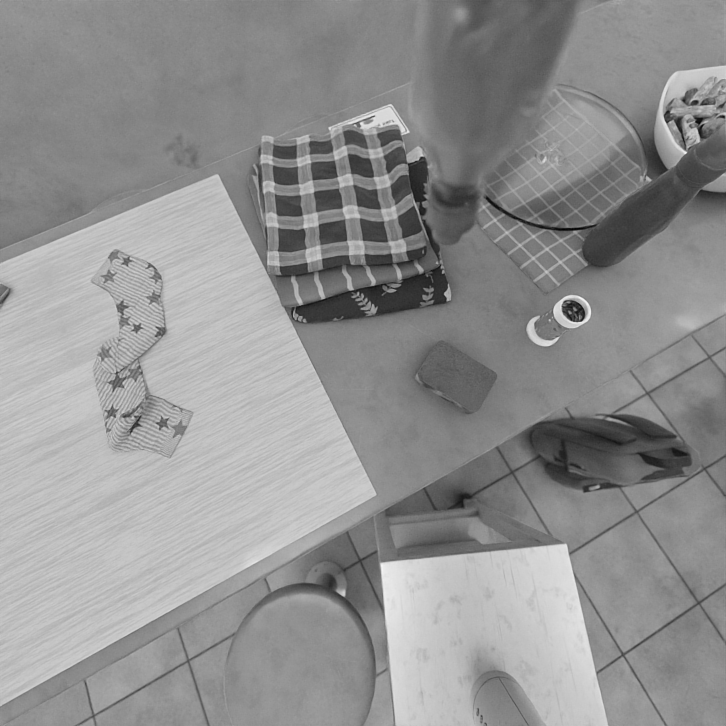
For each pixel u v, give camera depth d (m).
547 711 0.518
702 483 1.142
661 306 0.511
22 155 1.117
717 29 0.667
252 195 0.557
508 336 0.501
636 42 0.660
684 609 1.046
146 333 0.492
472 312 0.512
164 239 0.550
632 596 1.057
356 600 1.062
